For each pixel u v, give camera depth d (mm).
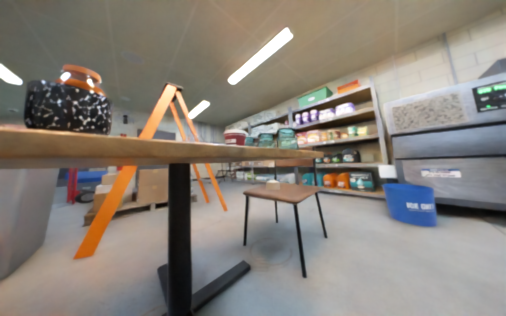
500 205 955
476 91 1127
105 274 658
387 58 2028
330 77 2474
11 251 678
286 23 1477
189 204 502
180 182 482
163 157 159
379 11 1393
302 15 1402
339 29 1569
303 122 2408
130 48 1711
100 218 850
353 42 1751
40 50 1690
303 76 2412
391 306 468
